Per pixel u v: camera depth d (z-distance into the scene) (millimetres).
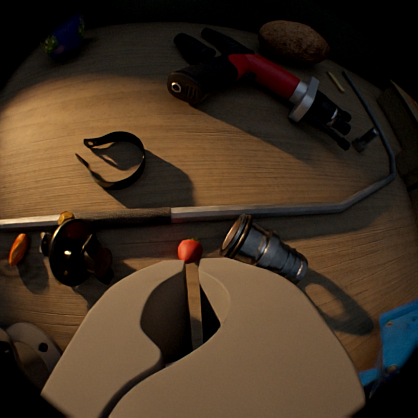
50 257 144
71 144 235
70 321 180
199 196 251
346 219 293
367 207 314
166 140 264
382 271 286
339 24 337
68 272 163
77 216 199
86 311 189
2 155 205
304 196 284
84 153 236
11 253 167
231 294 63
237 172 271
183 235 235
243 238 194
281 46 325
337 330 239
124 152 247
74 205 217
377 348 244
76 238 173
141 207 234
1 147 207
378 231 307
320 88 393
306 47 320
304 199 283
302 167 299
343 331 241
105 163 238
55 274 149
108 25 334
